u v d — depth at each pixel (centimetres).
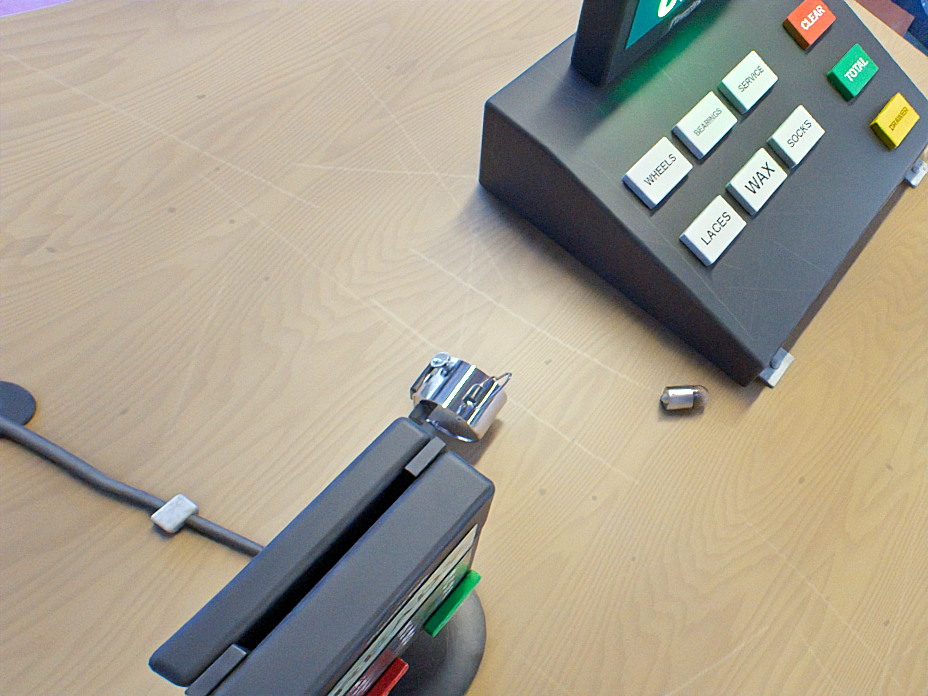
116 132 47.1
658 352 52.6
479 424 43.4
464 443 46.3
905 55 72.8
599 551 46.2
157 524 39.9
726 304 49.9
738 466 51.2
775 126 55.5
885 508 53.4
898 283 61.7
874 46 62.7
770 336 51.0
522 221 53.3
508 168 49.6
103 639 37.7
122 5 50.5
